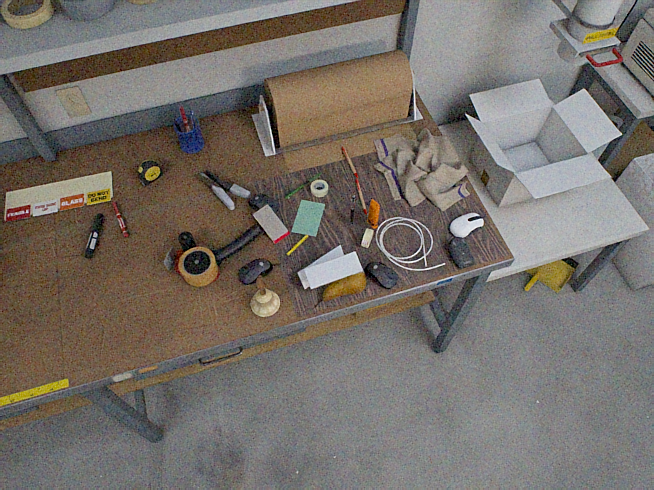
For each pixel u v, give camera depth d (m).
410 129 1.801
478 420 2.166
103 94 1.646
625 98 2.034
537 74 2.212
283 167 1.719
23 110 1.548
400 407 2.198
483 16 1.854
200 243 1.570
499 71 2.124
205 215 1.623
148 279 1.508
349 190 1.666
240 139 1.784
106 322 1.440
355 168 1.712
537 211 2.032
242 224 1.604
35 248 1.566
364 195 1.655
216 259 1.489
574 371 2.269
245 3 1.203
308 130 1.724
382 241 1.567
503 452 2.100
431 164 1.671
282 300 1.471
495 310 2.423
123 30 1.157
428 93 2.106
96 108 1.681
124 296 1.481
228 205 1.613
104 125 1.735
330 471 2.070
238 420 2.175
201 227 1.600
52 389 1.343
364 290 1.483
